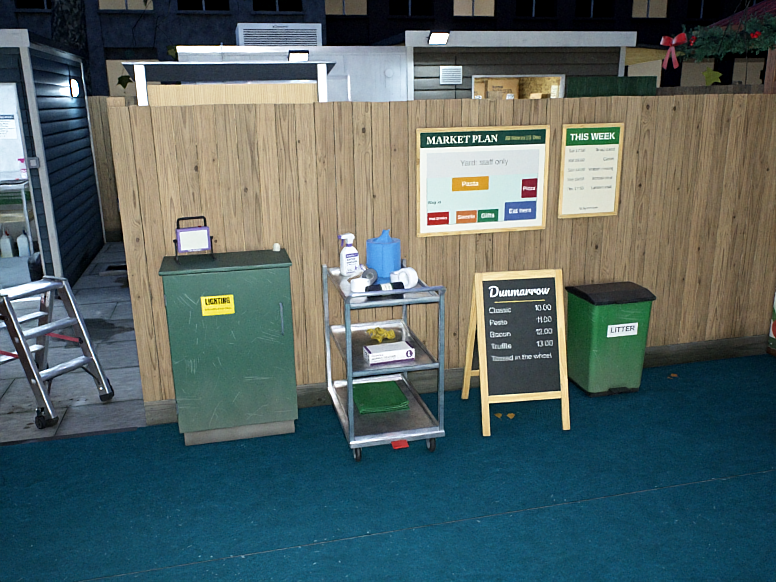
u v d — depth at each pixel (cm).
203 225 392.4
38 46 650.8
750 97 436.5
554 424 393.7
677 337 472.4
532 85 940.5
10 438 388.9
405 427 358.8
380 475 343.8
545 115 407.6
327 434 386.7
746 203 456.8
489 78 967.5
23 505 323.5
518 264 429.4
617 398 425.8
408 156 395.0
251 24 785.7
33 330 405.6
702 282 465.3
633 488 328.5
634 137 425.0
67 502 325.3
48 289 416.7
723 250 462.4
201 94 373.7
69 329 574.6
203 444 378.0
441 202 405.5
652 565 274.7
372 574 272.4
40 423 396.2
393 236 405.5
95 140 894.2
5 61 604.4
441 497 323.9
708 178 444.9
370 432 354.1
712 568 272.4
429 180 400.2
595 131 416.3
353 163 388.7
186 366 359.7
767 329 488.9
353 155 388.4
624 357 423.3
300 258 396.0
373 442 347.7
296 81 657.6
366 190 394.3
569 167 418.6
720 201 451.9
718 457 355.0
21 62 607.5
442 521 305.6
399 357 352.1
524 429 388.4
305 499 324.3
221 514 313.7
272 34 793.5
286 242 391.7
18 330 393.0
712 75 390.0
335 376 420.5
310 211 390.1
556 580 267.2
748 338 487.0
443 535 295.9
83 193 804.5
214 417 370.8
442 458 358.9
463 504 318.1
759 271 473.9
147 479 343.9
